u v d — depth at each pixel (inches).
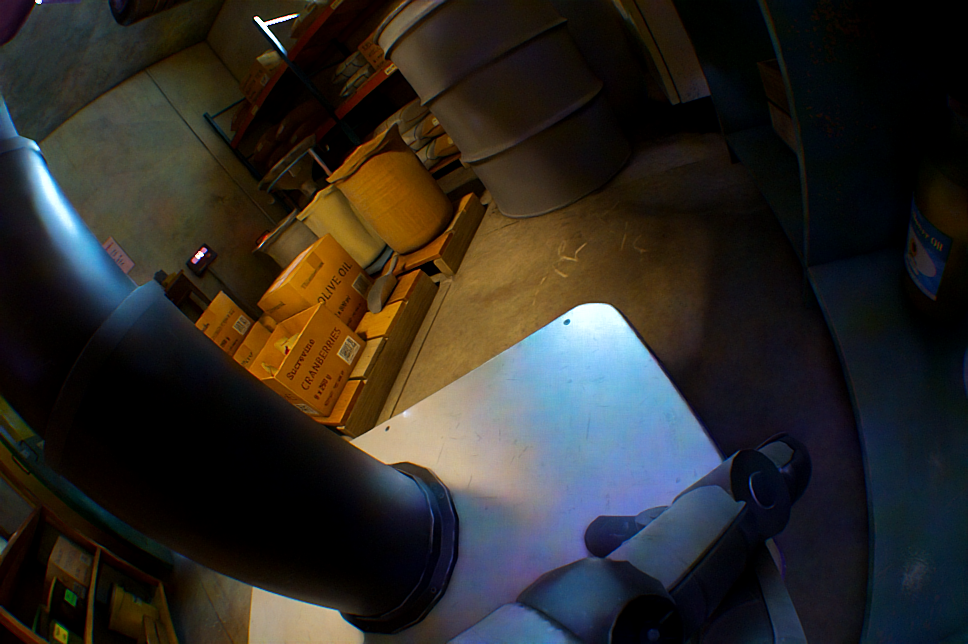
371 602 8.98
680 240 30.29
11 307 2.45
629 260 32.71
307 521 7.74
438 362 39.34
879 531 6.16
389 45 35.56
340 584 8.11
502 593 9.02
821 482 11.80
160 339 6.11
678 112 48.41
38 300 3.20
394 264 50.95
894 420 8.26
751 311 21.36
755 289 22.15
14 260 2.51
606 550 5.59
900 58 4.95
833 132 10.22
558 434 12.27
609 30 45.85
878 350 10.57
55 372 3.49
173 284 73.04
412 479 13.51
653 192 37.71
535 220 49.06
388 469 12.31
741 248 25.23
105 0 23.37
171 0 6.16
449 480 13.49
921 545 3.91
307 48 78.39
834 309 13.69
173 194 84.84
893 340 10.05
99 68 42.99
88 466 3.77
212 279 96.18
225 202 102.21
